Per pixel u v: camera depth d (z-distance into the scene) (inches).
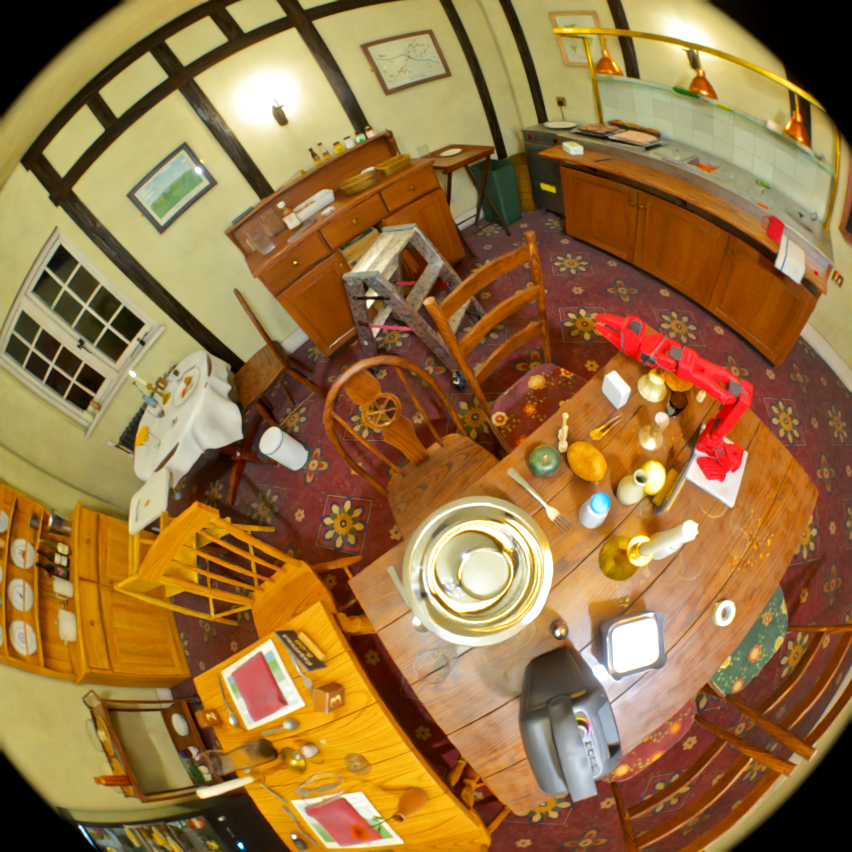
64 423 59.30
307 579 42.74
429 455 44.73
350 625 31.97
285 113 47.74
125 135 27.60
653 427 22.84
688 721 16.77
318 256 65.32
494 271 31.06
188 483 91.95
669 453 23.55
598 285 69.88
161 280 60.08
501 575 24.81
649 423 25.46
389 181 60.06
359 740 20.92
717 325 52.57
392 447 69.54
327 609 29.11
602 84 40.06
